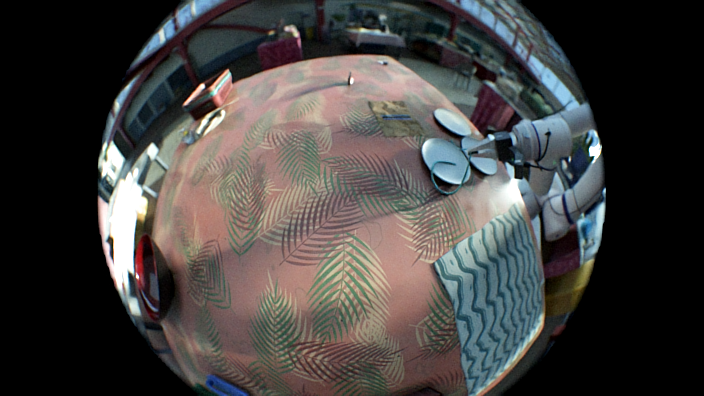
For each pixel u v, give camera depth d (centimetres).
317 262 28.6
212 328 17.2
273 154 41.4
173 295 17.3
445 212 33.7
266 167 39.2
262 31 450.9
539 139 15.4
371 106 52.6
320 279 27.0
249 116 52.1
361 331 22.0
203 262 25.6
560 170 50.3
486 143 28.7
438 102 58.9
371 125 47.3
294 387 12.8
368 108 52.2
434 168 38.8
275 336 20.1
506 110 163.3
